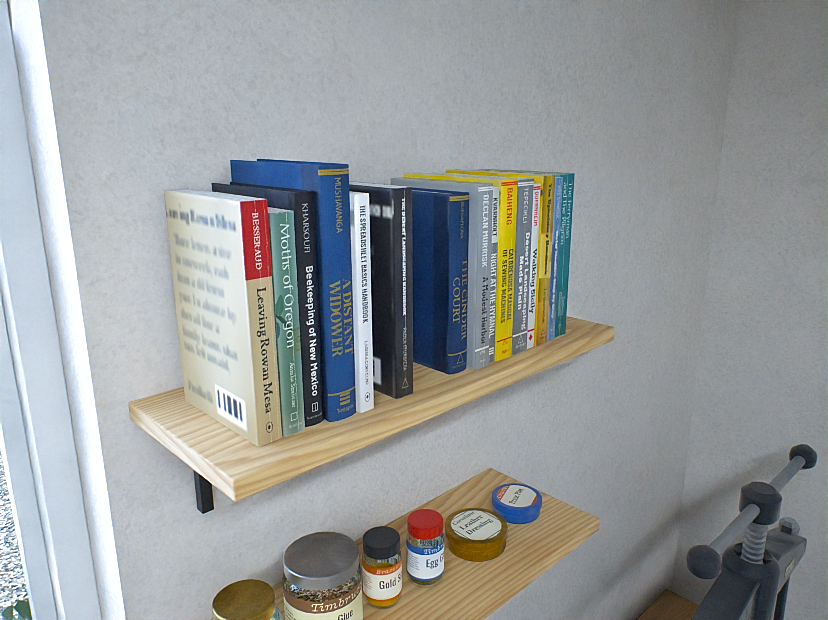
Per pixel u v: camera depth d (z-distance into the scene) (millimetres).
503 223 731
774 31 1435
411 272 644
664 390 1584
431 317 731
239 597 668
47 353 684
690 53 1360
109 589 730
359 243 591
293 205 549
